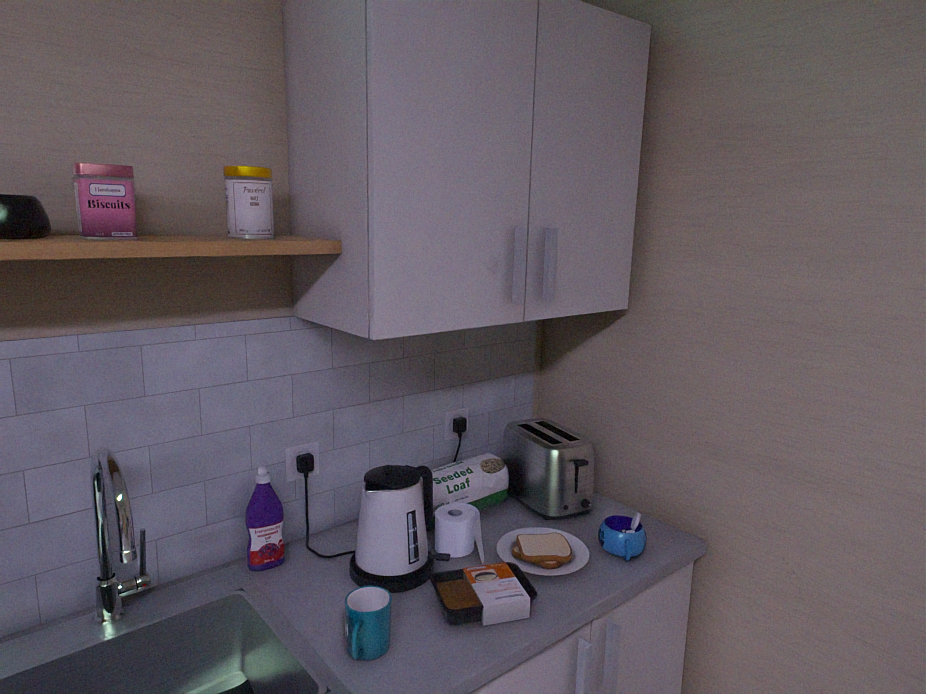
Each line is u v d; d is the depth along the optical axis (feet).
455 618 3.986
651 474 5.650
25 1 3.437
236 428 4.542
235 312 4.422
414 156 3.849
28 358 3.687
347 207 3.940
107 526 3.919
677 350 5.312
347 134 3.842
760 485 4.911
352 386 5.095
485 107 4.128
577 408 6.211
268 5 4.215
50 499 3.884
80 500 3.988
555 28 4.394
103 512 3.883
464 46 3.943
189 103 4.013
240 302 4.432
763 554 4.960
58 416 3.832
